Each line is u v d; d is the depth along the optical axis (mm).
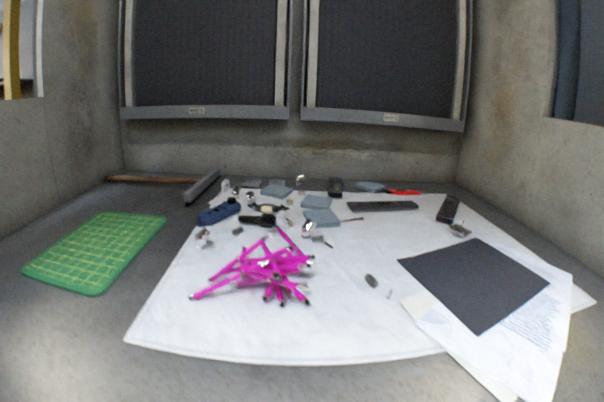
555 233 456
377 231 579
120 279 375
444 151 932
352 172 968
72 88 646
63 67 593
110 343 252
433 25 755
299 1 796
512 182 636
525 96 571
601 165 334
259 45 808
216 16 778
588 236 356
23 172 486
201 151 960
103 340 253
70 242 449
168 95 875
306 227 535
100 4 693
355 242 532
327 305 355
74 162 686
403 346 271
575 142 407
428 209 700
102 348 242
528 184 569
